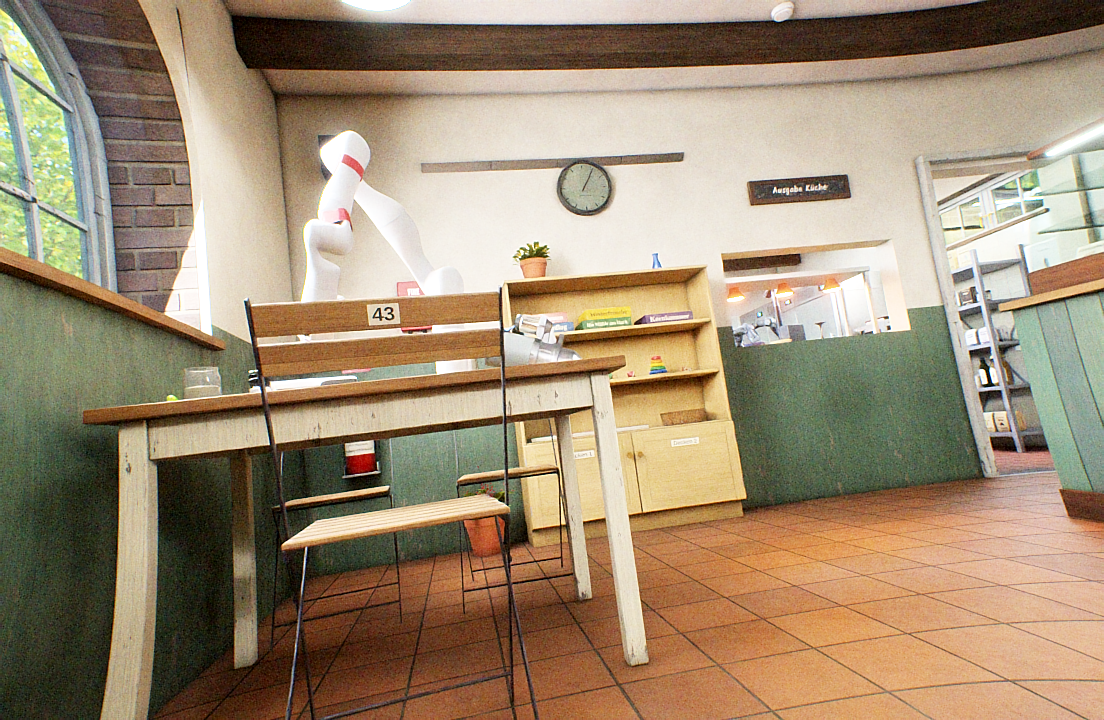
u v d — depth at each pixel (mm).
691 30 3390
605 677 1437
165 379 1828
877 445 3882
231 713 1572
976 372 6016
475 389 1524
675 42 3364
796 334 5455
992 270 5704
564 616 1942
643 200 3876
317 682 1671
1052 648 1434
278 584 2693
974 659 1371
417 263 1748
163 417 1396
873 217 4126
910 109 4292
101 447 1496
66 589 1369
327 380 1702
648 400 3672
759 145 4068
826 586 1949
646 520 3320
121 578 1338
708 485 3333
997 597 1742
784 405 3822
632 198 3865
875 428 3897
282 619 2423
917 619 1606
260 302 2822
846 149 4169
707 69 3854
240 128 2843
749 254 4034
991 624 1556
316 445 2047
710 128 4028
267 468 2675
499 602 2209
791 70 4005
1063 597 1743
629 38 3321
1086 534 2406
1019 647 1432
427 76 3563
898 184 4193
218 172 2479
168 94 2261
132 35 2187
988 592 1784
